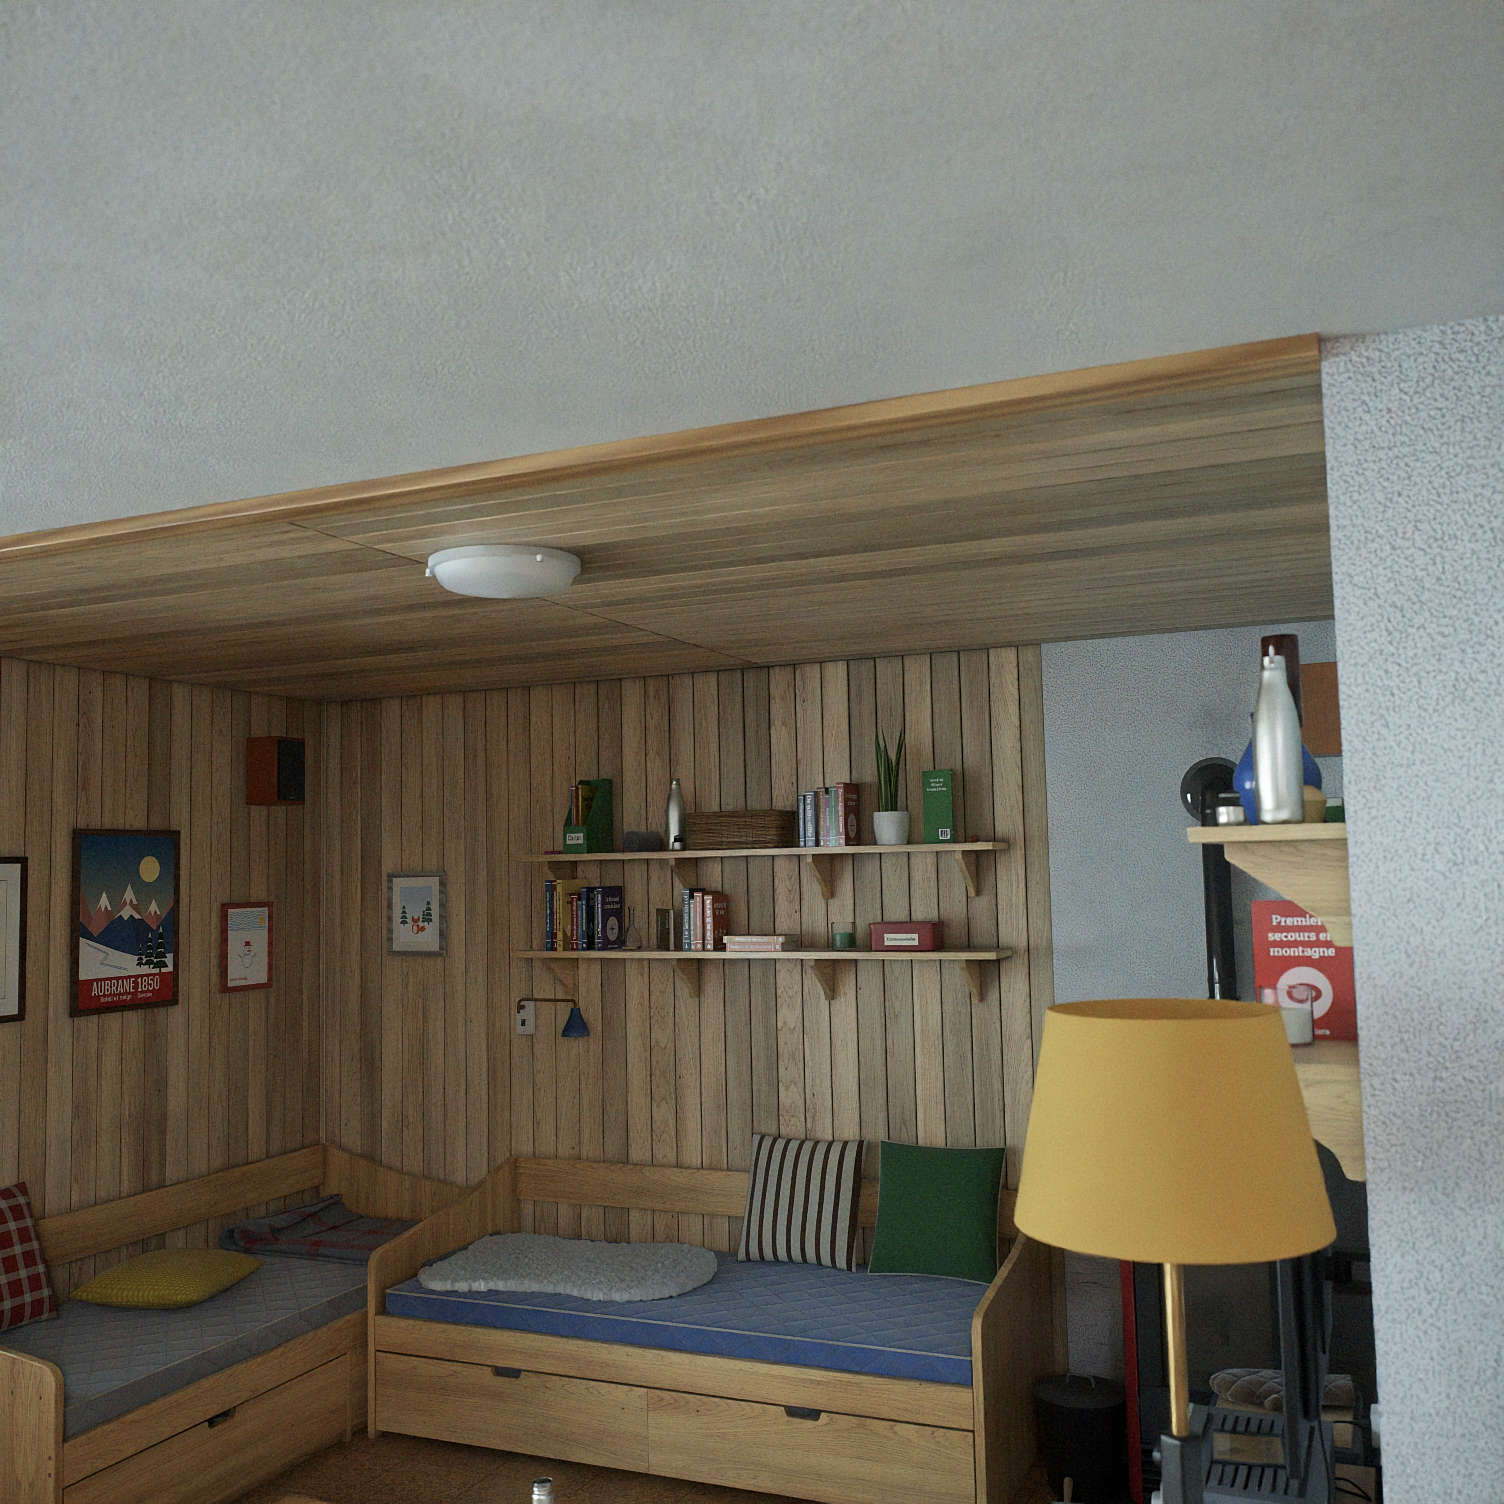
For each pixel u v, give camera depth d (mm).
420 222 1579
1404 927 1916
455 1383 4433
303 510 2682
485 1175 5417
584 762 5366
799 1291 4456
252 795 5365
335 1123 5706
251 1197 5304
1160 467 2631
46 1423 3560
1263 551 3372
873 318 1884
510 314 1844
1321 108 1380
